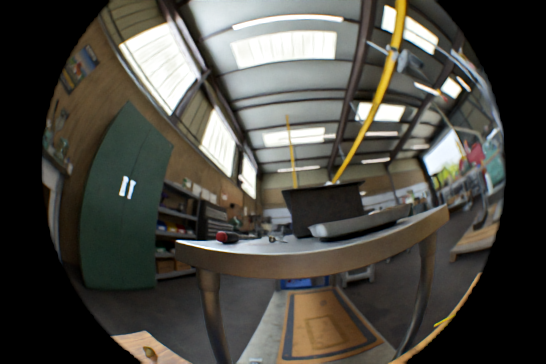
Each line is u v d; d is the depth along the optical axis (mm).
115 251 433
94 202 359
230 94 4412
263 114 5414
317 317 412
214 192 3238
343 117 5021
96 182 409
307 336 265
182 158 2196
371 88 3890
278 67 3534
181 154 2172
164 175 1303
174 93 2058
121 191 684
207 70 2923
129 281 417
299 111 5288
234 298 1018
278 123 5858
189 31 1796
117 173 657
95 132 503
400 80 3066
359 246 148
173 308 501
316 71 3620
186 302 684
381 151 7372
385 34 1684
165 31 1192
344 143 6951
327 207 501
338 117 5445
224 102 4280
